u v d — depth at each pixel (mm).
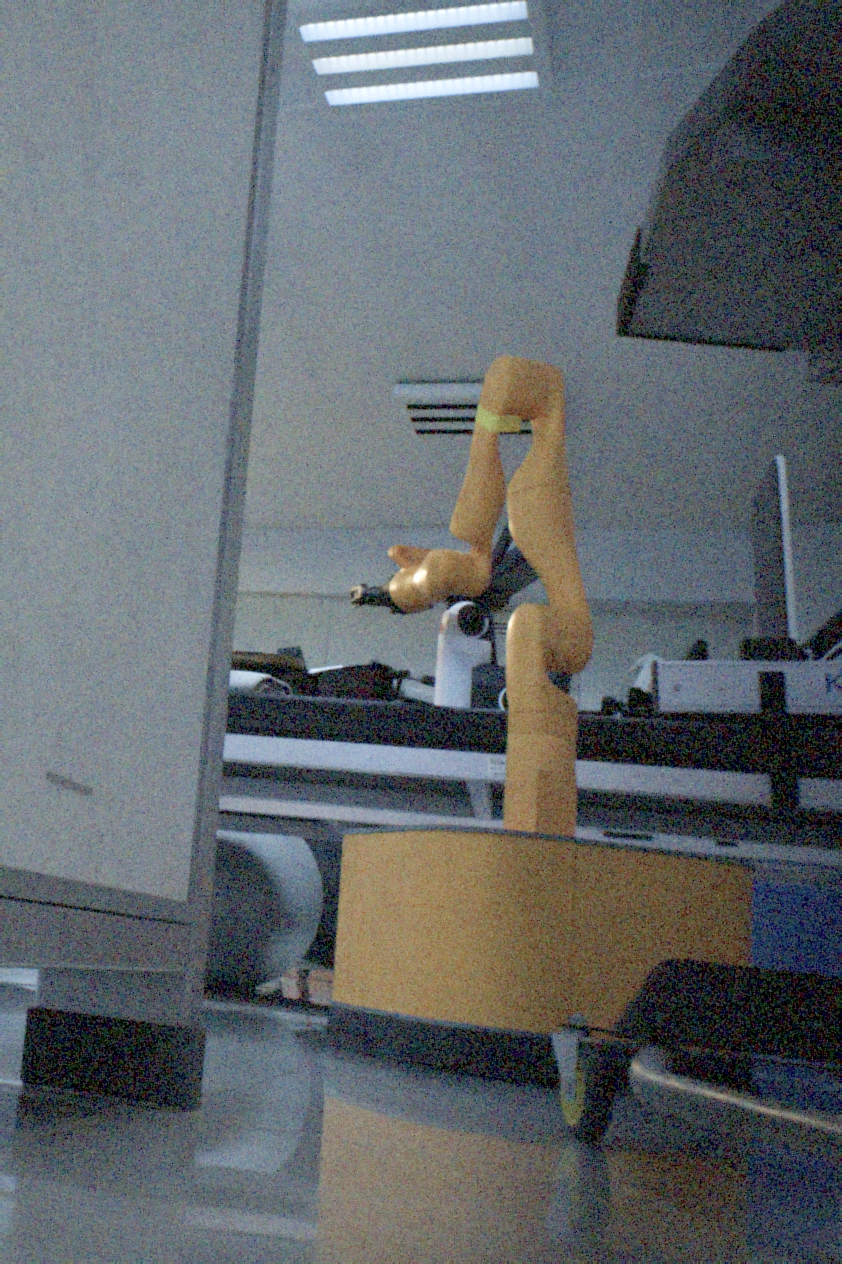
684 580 8414
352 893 2250
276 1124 1178
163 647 1118
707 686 2416
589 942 1973
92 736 975
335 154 4929
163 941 1134
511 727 2257
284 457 8033
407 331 6246
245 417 1315
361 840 2247
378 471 8083
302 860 4260
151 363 1069
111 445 992
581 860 1991
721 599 8319
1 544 824
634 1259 773
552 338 6149
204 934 1238
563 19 4100
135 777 1064
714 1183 1129
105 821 1005
